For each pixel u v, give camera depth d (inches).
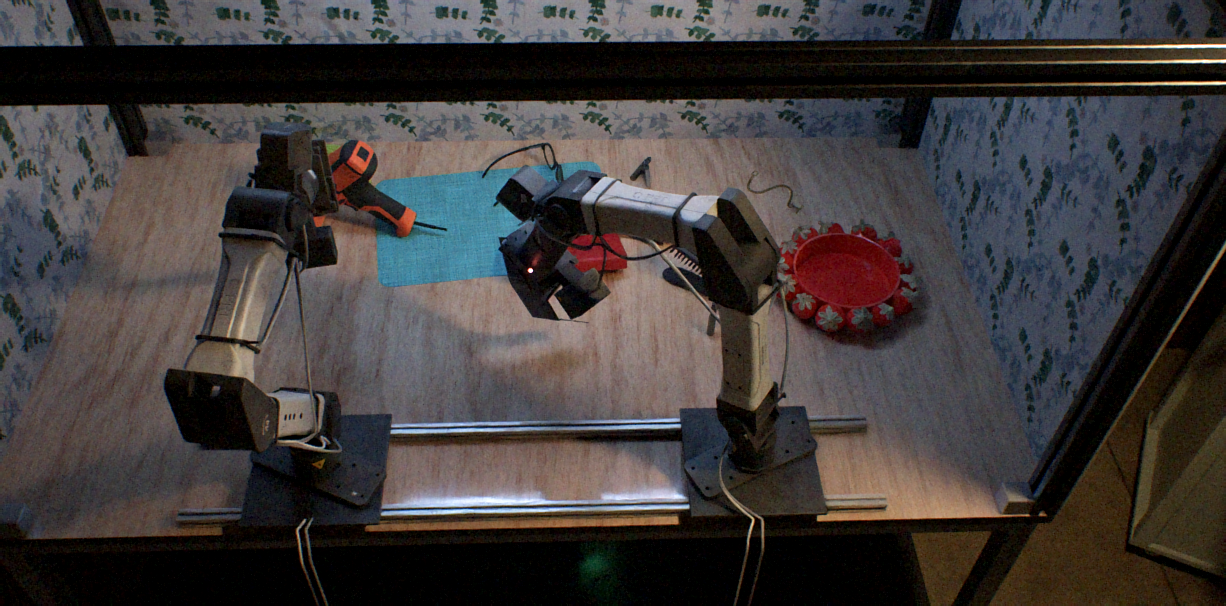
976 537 97.45
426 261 75.64
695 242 51.51
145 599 82.20
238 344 47.22
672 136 85.39
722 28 78.17
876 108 84.07
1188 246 46.13
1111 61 38.91
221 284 48.21
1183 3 48.75
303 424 56.38
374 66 37.93
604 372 69.09
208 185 80.86
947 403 67.83
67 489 62.44
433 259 75.79
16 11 66.23
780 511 61.02
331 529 60.92
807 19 77.87
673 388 68.29
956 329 72.14
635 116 83.79
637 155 84.11
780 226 78.79
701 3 76.57
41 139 69.16
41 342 68.74
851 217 79.59
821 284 74.46
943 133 79.55
